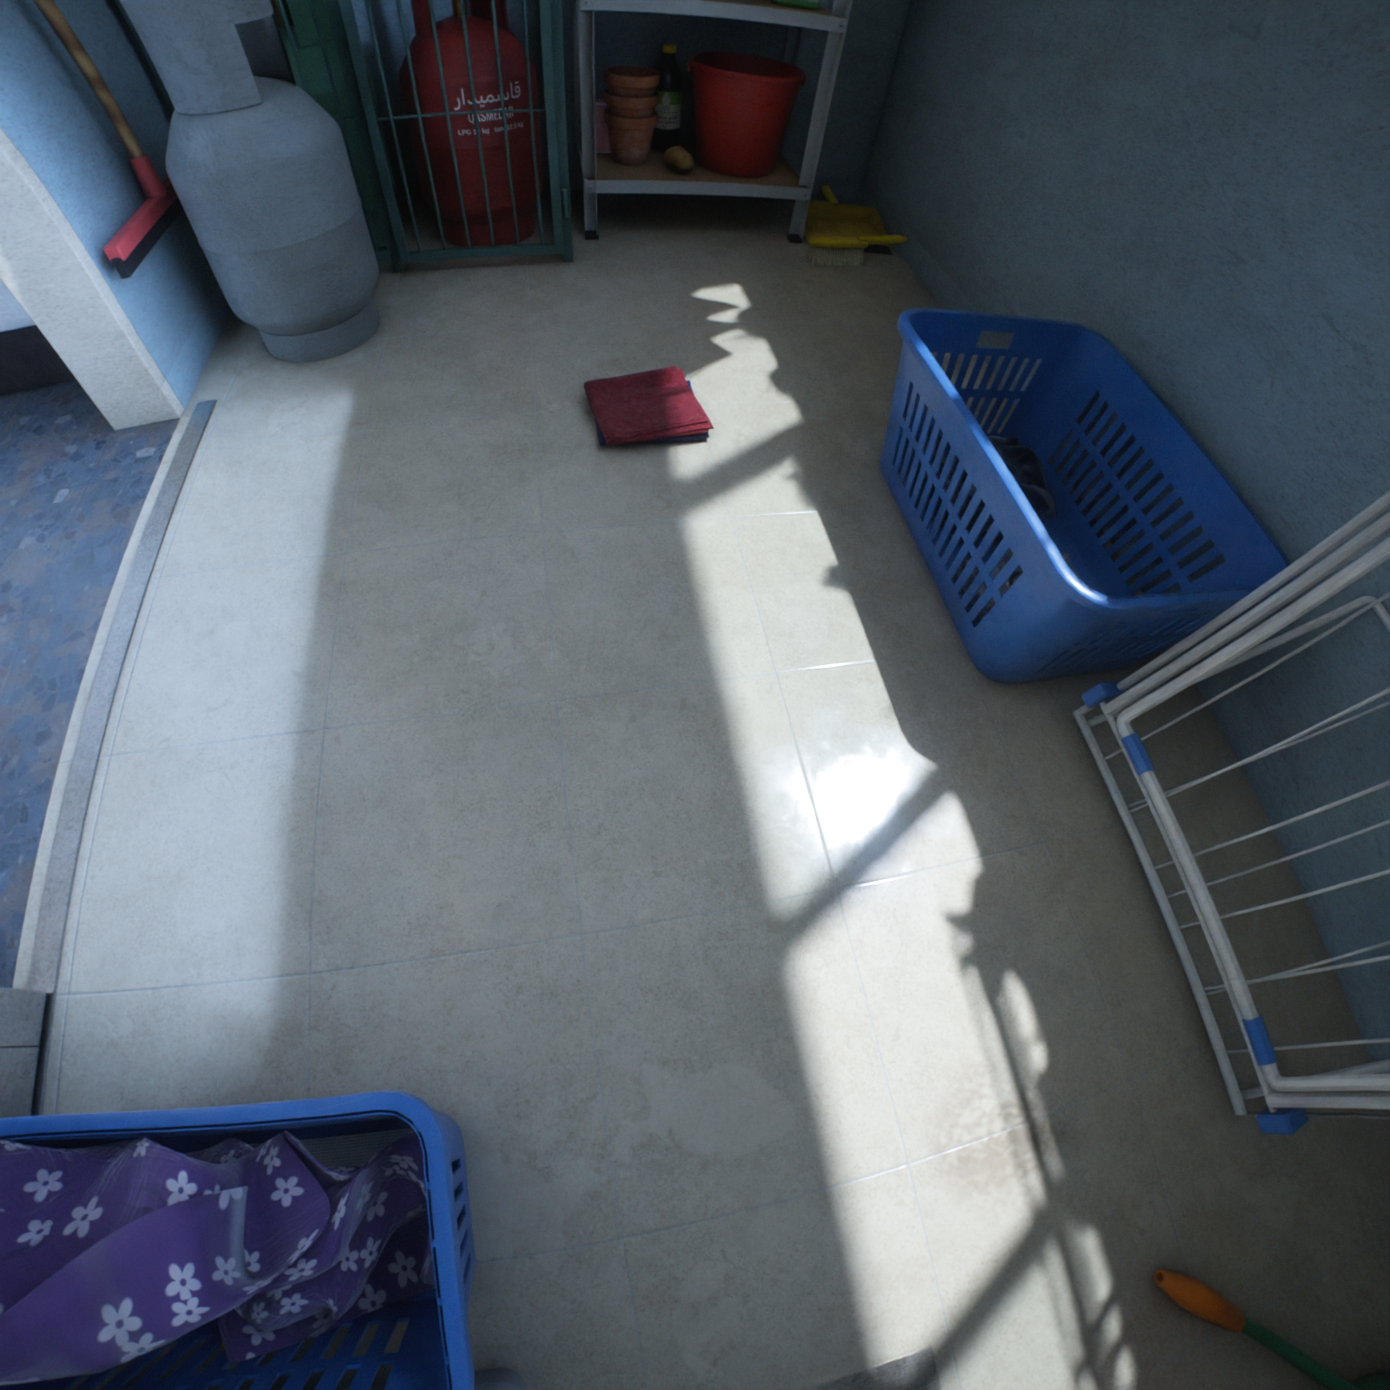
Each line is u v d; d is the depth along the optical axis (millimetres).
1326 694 691
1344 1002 668
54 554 809
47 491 869
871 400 1154
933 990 649
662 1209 528
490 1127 547
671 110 1308
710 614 863
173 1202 332
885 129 1442
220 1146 437
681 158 1285
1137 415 869
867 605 899
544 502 936
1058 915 701
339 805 682
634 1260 504
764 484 1003
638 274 1314
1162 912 696
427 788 703
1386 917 621
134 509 863
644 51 1240
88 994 547
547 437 1010
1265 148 605
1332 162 542
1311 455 661
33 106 608
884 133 1452
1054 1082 609
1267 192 620
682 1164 549
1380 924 628
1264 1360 475
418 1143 469
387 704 749
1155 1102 602
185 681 733
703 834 711
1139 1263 519
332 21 807
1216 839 770
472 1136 541
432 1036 580
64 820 625
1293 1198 551
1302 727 730
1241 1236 532
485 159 1131
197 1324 294
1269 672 772
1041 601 679
